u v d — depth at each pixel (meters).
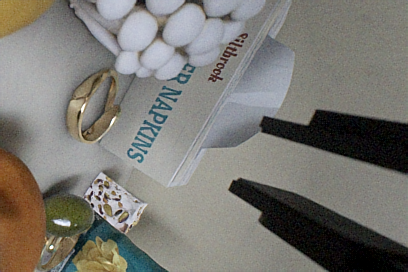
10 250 0.077
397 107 0.220
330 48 0.251
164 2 0.081
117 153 0.233
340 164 0.241
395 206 0.217
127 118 0.234
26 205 0.089
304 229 0.072
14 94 0.143
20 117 0.154
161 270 0.268
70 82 0.174
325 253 0.066
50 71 0.155
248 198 0.090
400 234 0.215
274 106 0.215
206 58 0.106
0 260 0.075
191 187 0.335
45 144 0.186
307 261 0.254
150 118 0.219
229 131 0.224
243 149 0.297
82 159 0.240
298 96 0.265
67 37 0.152
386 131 0.066
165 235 0.356
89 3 0.120
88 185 0.279
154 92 0.222
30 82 0.147
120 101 0.242
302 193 0.259
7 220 0.079
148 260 0.276
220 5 0.080
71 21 0.149
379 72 0.228
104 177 0.279
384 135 0.066
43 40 0.140
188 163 0.216
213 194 0.316
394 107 0.221
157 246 0.363
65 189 0.242
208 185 0.321
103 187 0.275
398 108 0.219
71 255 0.299
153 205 0.371
